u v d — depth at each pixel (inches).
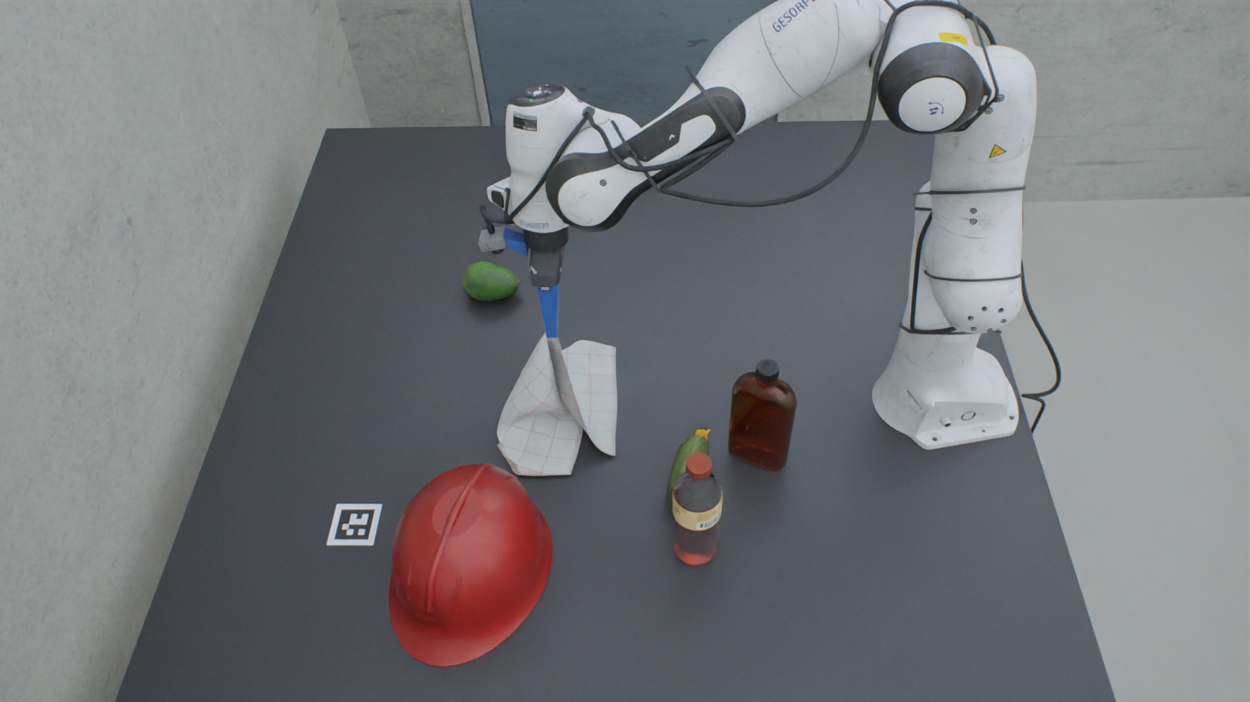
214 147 71.80
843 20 39.78
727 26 102.81
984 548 54.01
